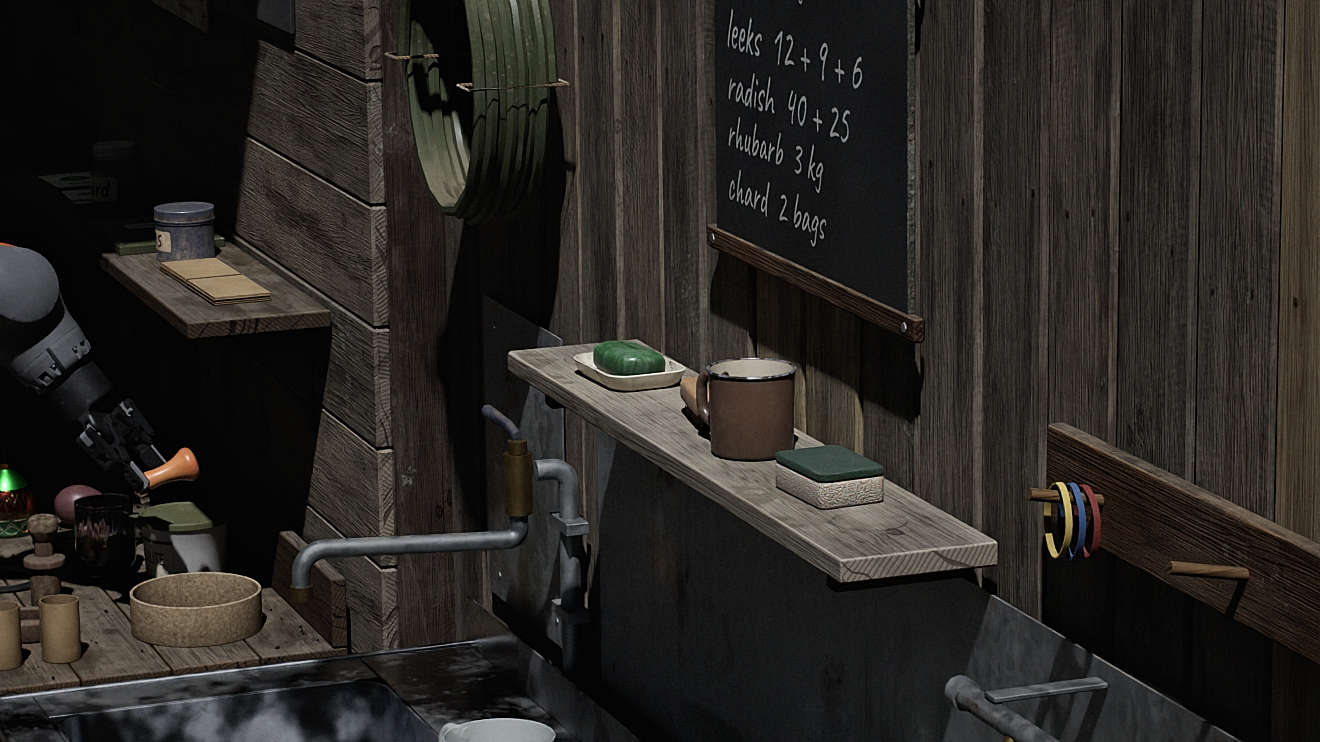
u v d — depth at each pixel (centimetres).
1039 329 312.5
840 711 357.5
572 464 428.8
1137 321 295.9
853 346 349.3
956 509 330.8
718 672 387.4
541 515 437.6
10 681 473.8
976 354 324.6
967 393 326.6
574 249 421.6
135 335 595.7
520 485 419.3
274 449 518.6
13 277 481.4
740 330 375.5
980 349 324.5
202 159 543.5
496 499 453.3
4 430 581.8
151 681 445.0
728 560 381.9
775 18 355.1
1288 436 275.2
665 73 389.0
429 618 476.4
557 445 429.9
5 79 612.4
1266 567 273.9
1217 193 282.2
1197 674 291.7
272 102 503.6
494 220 447.8
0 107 614.3
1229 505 280.3
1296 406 273.8
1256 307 278.1
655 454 355.7
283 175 501.5
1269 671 281.7
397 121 462.3
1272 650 280.2
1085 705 308.2
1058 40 304.7
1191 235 286.7
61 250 611.7
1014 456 319.1
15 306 481.3
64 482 571.3
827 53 344.2
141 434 494.2
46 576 503.2
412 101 433.4
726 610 383.7
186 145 552.1
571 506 422.4
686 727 397.8
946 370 330.3
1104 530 297.9
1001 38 314.5
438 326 469.3
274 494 520.9
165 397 579.6
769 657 373.6
